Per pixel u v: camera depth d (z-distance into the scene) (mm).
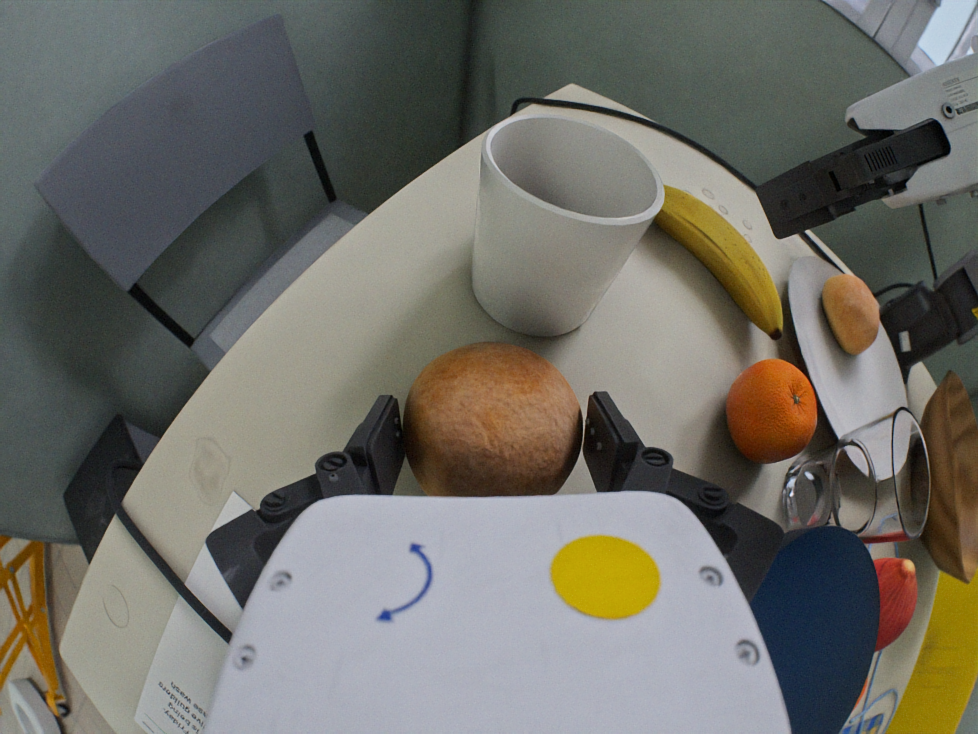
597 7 468
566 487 166
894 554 145
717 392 195
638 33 473
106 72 164
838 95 297
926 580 124
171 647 100
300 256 555
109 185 230
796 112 390
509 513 73
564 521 69
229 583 62
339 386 176
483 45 682
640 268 229
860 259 475
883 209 364
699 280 233
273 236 649
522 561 58
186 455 149
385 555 60
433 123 837
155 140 258
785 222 136
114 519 123
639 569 54
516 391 130
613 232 118
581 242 123
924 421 166
